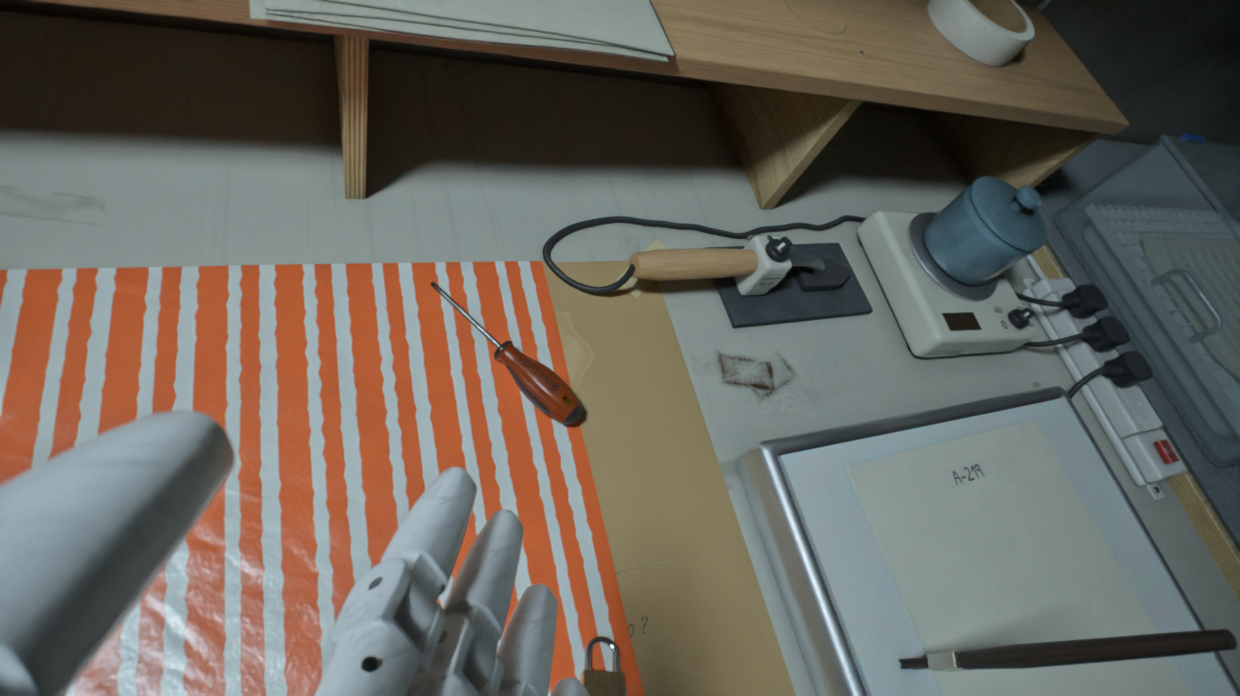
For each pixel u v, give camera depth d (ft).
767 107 2.087
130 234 1.377
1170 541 2.056
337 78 1.699
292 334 1.390
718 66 1.483
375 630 0.336
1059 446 1.887
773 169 2.079
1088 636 1.570
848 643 1.353
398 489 1.309
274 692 1.076
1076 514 1.767
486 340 1.547
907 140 2.725
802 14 1.730
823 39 1.701
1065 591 1.616
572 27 1.293
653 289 1.816
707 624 1.396
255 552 1.167
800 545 1.422
